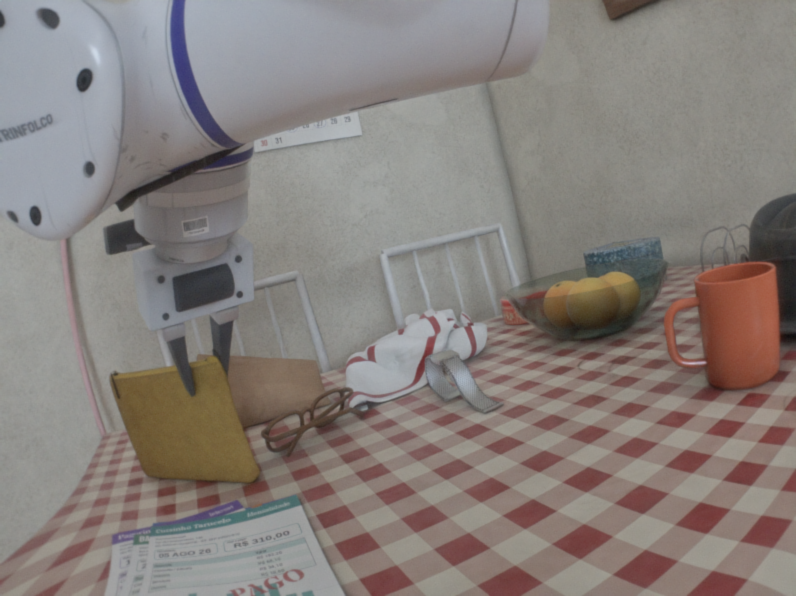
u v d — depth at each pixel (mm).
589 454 341
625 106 1080
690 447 303
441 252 1428
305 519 317
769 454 249
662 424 353
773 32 660
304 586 231
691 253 1029
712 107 875
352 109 192
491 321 931
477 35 162
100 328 968
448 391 551
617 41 1034
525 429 416
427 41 161
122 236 352
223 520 321
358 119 1308
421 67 172
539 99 1328
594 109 1167
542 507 287
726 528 199
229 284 354
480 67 179
